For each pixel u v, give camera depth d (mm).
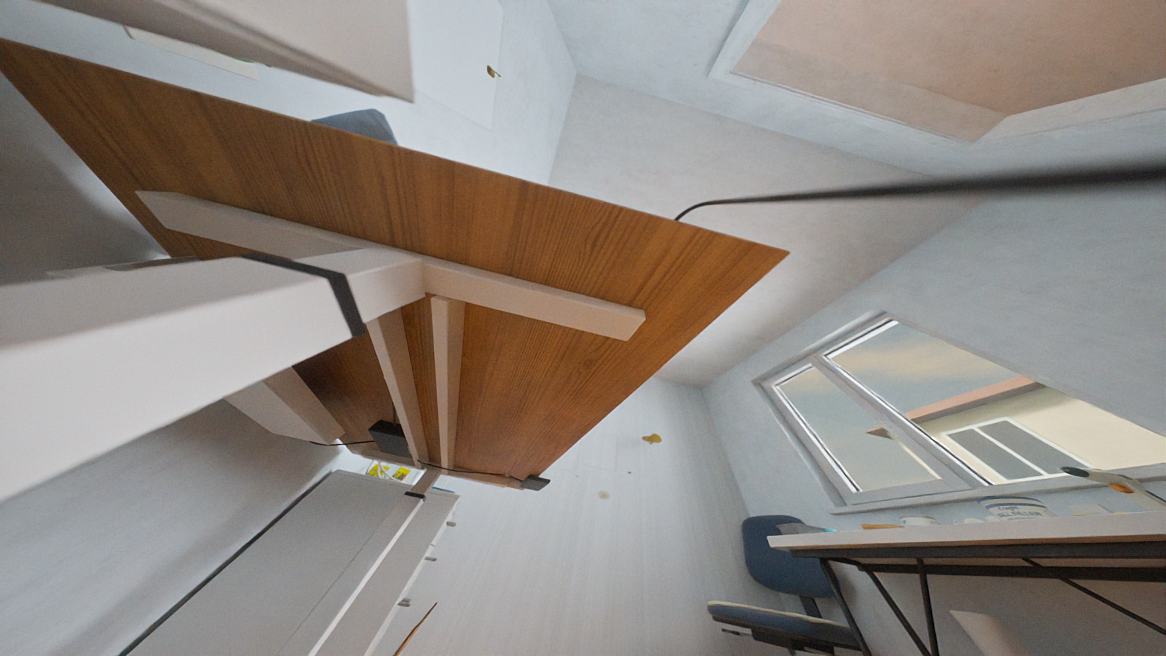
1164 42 986
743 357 2505
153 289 121
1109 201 1032
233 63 337
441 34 572
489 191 225
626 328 282
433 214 247
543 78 1025
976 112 914
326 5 97
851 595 1151
